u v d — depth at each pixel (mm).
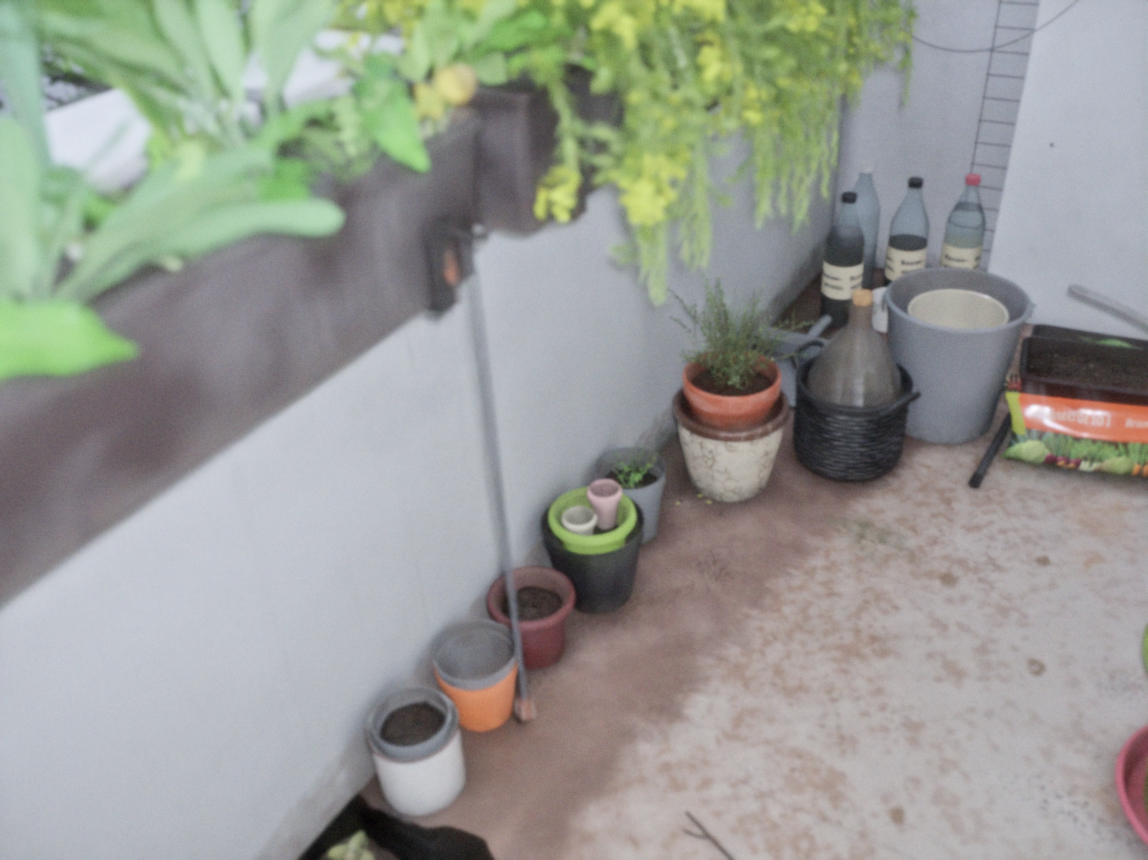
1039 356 2051
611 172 1022
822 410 1914
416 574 1458
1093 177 2228
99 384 690
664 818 1407
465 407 1458
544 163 1086
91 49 770
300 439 1186
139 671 1067
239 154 743
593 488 1702
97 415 696
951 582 1745
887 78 2459
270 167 809
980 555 1795
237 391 803
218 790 1217
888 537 1845
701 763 1477
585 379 1746
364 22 1002
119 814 1093
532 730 1543
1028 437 1958
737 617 1708
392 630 1442
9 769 962
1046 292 2380
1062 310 2378
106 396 698
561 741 1523
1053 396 1959
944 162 2489
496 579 1658
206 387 773
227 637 1165
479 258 1397
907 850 1347
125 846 1112
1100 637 1625
